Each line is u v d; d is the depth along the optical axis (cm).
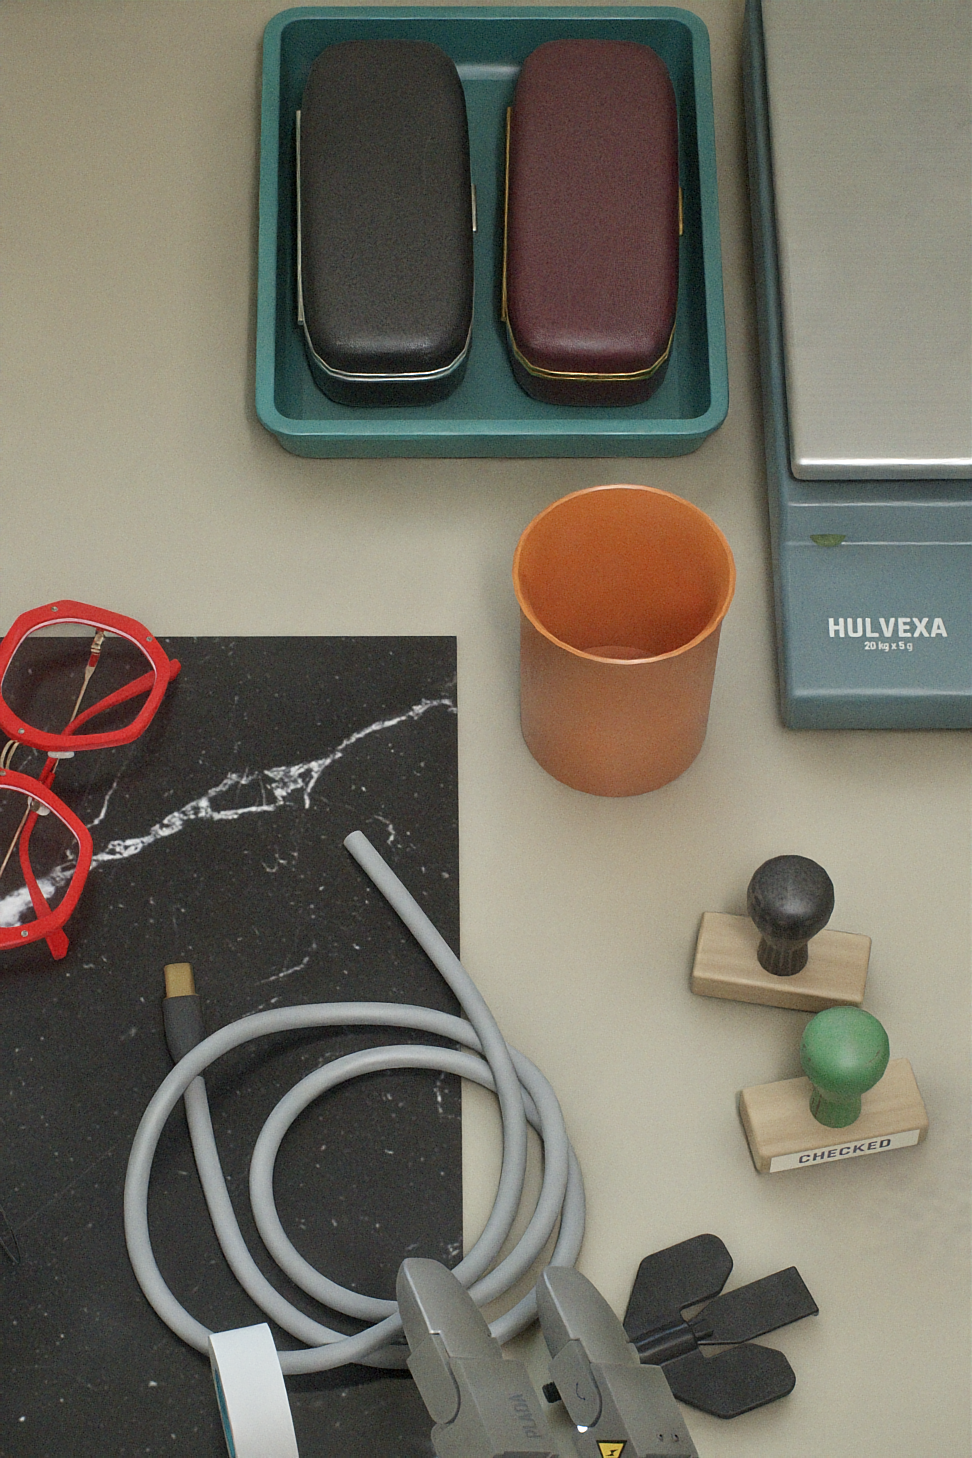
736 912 153.3
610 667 148.4
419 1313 131.0
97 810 155.2
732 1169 147.6
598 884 153.9
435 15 172.8
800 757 157.0
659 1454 131.7
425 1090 149.0
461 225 165.0
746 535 162.5
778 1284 144.4
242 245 170.0
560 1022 150.7
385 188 165.7
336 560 161.6
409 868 154.0
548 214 165.1
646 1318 143.6
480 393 165.5
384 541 162.1
